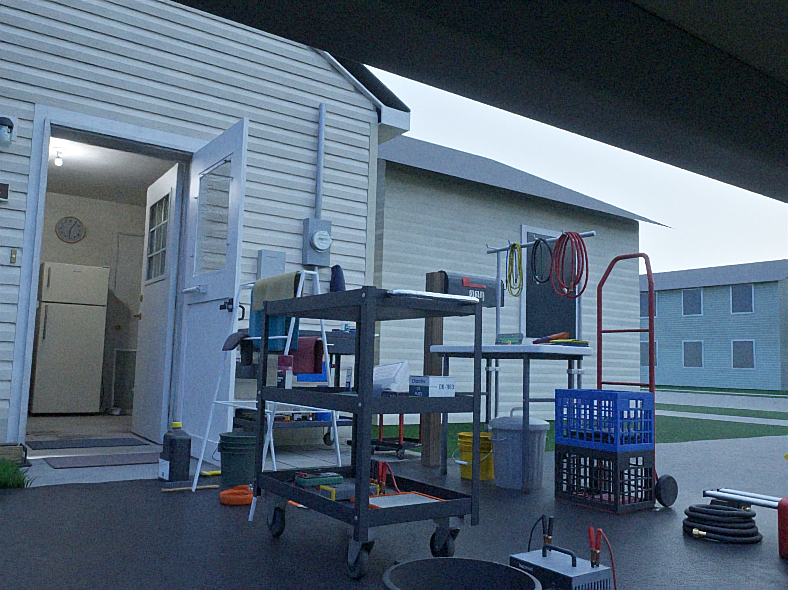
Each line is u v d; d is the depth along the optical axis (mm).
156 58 4643
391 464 4207
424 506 1986
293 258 5144
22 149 4134
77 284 6931
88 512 2669
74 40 4347
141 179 6796
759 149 176
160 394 4811
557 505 3090
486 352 3628
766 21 156
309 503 2097
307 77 5322
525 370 3415
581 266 3706
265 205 5039
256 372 4358
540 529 2616
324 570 2015
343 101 5496
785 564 2231
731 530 2496
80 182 6987
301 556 2153
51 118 4236
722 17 155
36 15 4240
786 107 187
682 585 1977
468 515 2824
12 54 4137
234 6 109
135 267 7923
